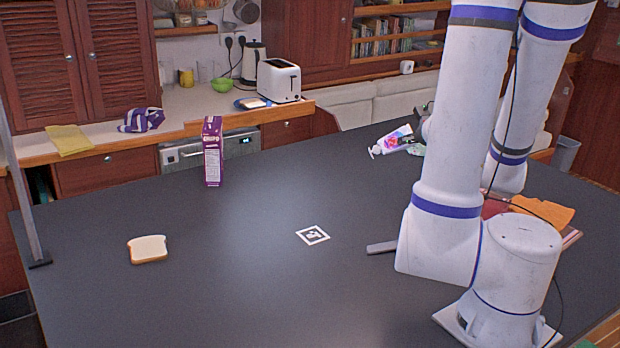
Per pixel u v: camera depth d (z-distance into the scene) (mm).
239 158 2000
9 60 1947
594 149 3862
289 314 1241
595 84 3746
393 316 1251
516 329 1120
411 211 1136
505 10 964
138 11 2126
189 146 2263
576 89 3875
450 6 3301
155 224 1563
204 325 1196
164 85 2738
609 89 3670
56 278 1322
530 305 1093
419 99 3382
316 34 2823
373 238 1548
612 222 1695
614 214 1742
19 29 1921
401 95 3284
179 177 1839
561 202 1800
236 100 2521
